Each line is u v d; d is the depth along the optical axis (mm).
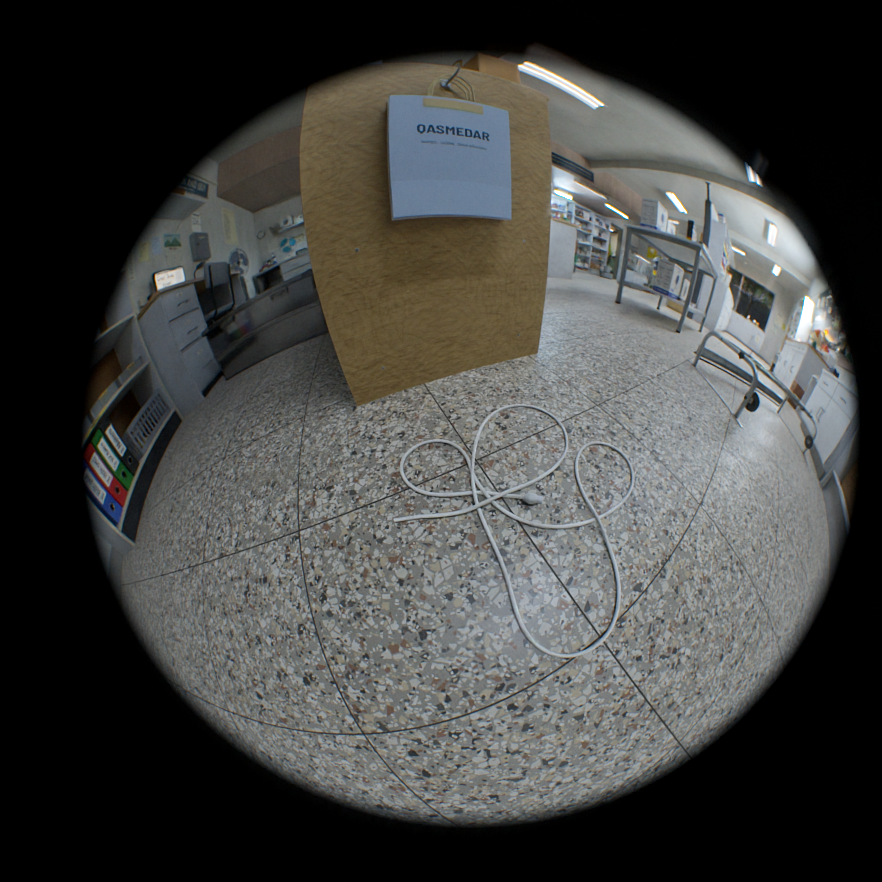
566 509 277
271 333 752
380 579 218
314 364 641
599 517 259
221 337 586
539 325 530
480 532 262
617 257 5144
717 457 310
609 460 330
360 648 155
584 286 2040
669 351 732
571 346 645
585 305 1164
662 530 233
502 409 418
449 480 317
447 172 178
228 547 203
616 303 1434
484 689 129
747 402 345
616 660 129
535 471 323
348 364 378
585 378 506
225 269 602
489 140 136
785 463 235
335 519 270
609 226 3894
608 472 314
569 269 2382
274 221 1472
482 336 482
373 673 135
